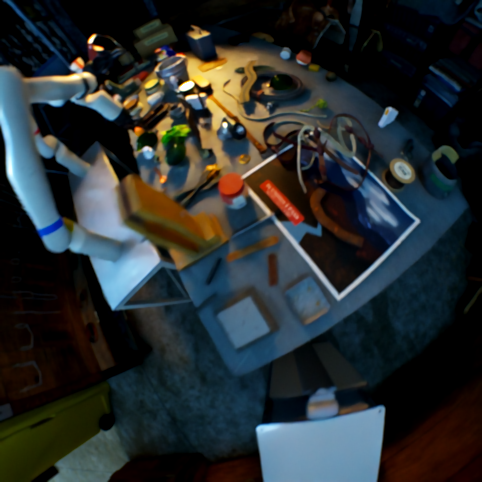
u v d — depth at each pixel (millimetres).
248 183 558
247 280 497
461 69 759
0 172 723
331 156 527
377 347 1164
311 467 384
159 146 667
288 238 504
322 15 908
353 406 471
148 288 1563
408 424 649
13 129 175
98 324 1065
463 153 1082
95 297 1338
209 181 584
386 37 1190
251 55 754
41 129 1025
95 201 798
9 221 757
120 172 1968
